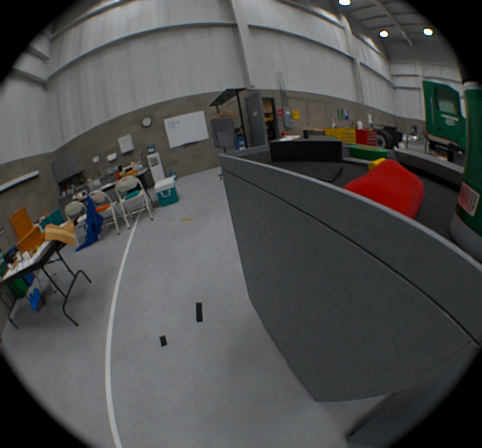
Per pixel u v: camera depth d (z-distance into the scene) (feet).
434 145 8.668
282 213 0.900
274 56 14.047
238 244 2.235
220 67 13.026
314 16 11.155
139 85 11.017
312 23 12.051
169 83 12.134
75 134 10.113
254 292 2.308
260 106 13.156
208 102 14.221
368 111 22.343
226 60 12.794
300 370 1.392
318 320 0.822
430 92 5.359
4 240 2.748
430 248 0.219
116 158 12.999
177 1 6.449
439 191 0.463
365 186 0.448
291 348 1.474
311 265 0.773
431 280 0.212
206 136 15.686
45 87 5.038
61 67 4.867
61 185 10.716
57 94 6.672
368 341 0.444
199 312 3.392
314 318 0.863
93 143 11.262
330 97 18.539
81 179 11.054
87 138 10.728
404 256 0.300
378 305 0.402
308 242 0.748
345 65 17.125
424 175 0.676
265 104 24.701
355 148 1.156
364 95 19.397
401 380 0.217
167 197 9.608
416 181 0.461
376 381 0.350
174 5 6.768
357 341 0.511
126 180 7.205
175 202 9.939
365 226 0.422
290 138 1.347
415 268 0.265
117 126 11.749
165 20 7.778
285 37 12.794
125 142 12.420
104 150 12.109
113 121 11.343
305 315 0.971
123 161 13.437
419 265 0.252
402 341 0.278
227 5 8.525
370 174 0.557
